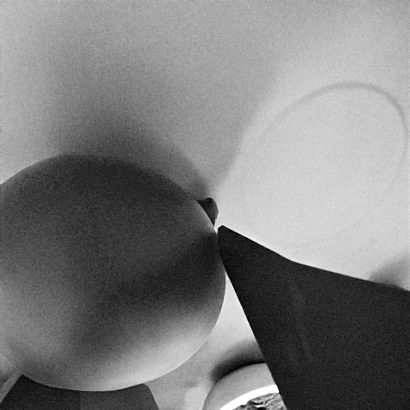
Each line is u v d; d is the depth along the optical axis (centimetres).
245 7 9.7
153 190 7.6
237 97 11.5
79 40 9.1
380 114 13.4
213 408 19.9
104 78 10.0
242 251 7.1
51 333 5.8
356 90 12.4
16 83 9.3
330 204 15.7
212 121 11.8
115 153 11.5
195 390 23.8
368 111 13.1
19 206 6.2
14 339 5.9
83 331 5.9
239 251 7.2
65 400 9.1
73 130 10.7
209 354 20.9
